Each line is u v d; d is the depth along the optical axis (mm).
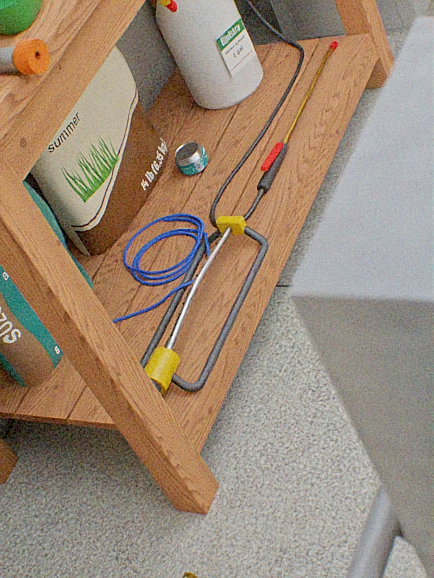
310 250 638
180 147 2405
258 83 2526
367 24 2507
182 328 2065
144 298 2170
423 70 718
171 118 2596
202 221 2259
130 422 1784
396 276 596
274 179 2275
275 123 2415
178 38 2411
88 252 2334
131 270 2249
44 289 1574
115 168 2294
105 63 2254
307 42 2596
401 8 2732
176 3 2370
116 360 1703
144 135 2392
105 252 2327
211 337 2017
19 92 1465
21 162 1515
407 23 2759
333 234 640
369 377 652
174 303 2103
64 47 1543
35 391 2103
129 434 1818
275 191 2246
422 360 618
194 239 2239
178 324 1990
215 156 2416
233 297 2070
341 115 2397
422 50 735
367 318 609
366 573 872
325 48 2547
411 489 731
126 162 2327
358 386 664
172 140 2531
